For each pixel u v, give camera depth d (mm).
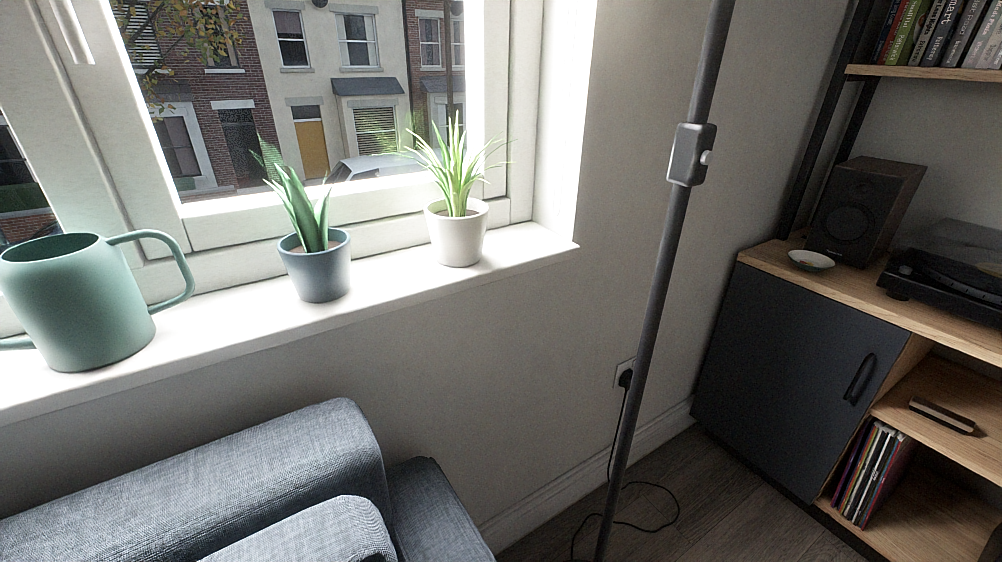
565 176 815
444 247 709
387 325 689
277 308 607
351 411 586
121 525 436
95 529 432
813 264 1125
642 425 1398
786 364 1170
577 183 791
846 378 1052
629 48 726
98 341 478
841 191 1098
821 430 1134
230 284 655
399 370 741
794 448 1210
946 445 944
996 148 1058
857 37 1026
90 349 476
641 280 1042
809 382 1130
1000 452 930
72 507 451
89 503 455
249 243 661
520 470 1098
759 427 1287
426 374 780
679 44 786
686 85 842
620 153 819
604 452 1309
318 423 558
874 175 1037
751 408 1294
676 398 1463
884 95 1209
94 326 471
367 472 531
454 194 683
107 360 490
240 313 594
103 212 538
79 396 469
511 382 927
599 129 765
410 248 794
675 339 1274
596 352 1064
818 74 1097
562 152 805
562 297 903
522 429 1025
